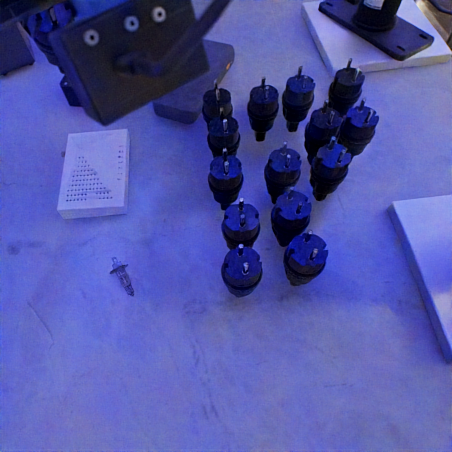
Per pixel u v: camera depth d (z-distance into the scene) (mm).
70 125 580
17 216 508
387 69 542
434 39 521
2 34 602
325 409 341
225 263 345
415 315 369
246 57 599
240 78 576
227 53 569
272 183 405
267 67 580
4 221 507
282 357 370
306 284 403
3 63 643
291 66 573
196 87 538
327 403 343
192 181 492
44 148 564
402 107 502
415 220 400
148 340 399
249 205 372
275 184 403
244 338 385
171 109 529
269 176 407
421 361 347
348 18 570
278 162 392
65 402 380
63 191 485
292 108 458
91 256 460
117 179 487
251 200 465
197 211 469
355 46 550
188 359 383
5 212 515
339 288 395
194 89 536
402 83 524
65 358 403
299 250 340
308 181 466
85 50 156
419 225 396
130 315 416
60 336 416
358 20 555
